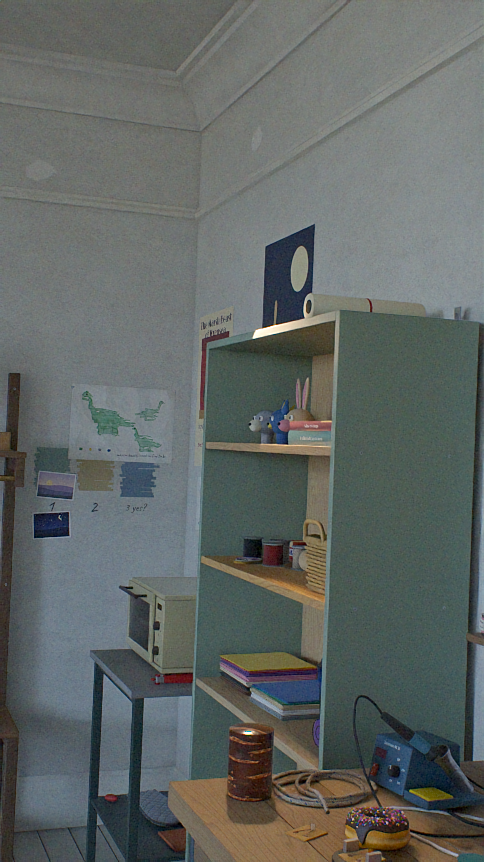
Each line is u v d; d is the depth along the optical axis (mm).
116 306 4260
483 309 2315
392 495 2216
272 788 1937
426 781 1920
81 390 4212
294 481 3092
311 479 3081
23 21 3736
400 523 2222
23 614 4141
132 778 3073
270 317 3535
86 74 4107
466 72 2428
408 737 1873
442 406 2255
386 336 2210
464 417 2272
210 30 3741
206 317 4206
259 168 3667
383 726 2210
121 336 4267
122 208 4247
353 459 2186
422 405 2239
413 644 2233
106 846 4005
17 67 4039
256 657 2959
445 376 2257
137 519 4290
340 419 2176
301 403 2770
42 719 4166
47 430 4169
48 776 4167
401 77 2701
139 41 3872
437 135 2539
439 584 2253
